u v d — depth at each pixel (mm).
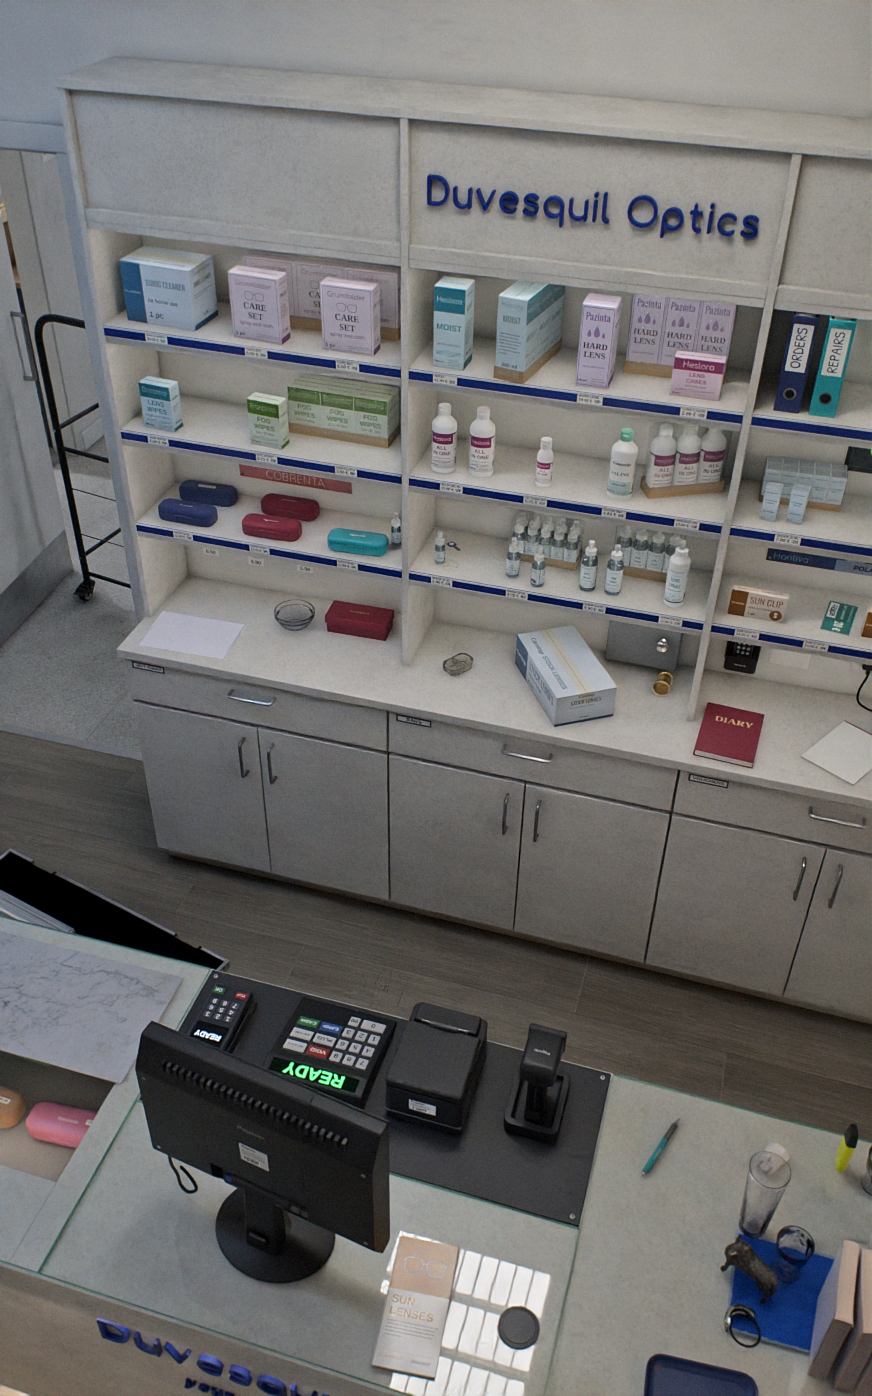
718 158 2389
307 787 3540
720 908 3340
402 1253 2009
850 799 2976
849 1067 3403
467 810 3404
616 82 2581
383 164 2587
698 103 2559
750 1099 3317
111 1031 2355
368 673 3339
